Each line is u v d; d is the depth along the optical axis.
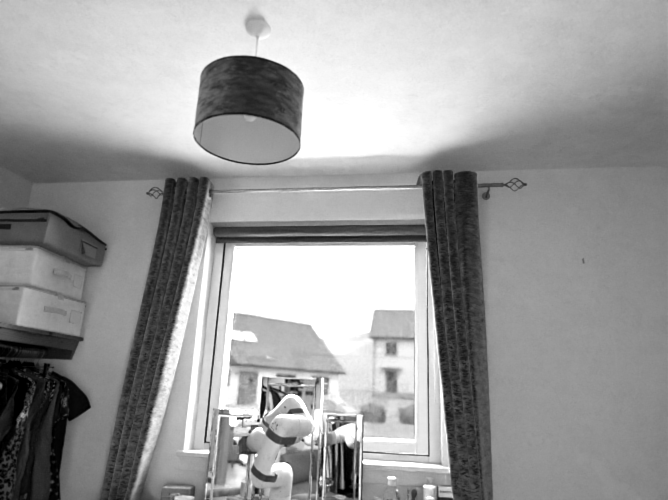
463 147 2.348
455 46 1.677
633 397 2.187
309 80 1.893
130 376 2.383
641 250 2.350
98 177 2.858
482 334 2.262
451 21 1.566
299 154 2.485
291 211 2.678
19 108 2.166
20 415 2.140
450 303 2.251
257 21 1.588
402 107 2.044
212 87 1.418
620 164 2.445
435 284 2.283
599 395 2.210
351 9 1.535
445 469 2.197
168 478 2.396
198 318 2.594
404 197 2.602
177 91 1.997
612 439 2.155
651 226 2.373
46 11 1.591
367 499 2.239
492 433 2.234
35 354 2.653
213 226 2.758
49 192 2.948
